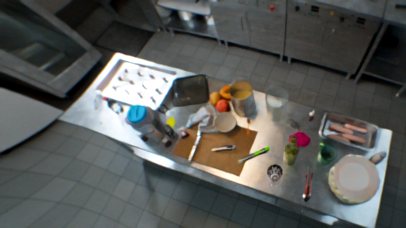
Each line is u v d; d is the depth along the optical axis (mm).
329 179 1201
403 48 2449
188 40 2795
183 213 2034
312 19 1944
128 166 2196
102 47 2776
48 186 2131
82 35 2829
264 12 2028
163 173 2169
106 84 1466
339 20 1848
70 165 2203
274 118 1361
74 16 2843
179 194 2096
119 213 2029
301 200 1184
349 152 1279
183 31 2859
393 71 2324
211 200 2075
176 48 2749
